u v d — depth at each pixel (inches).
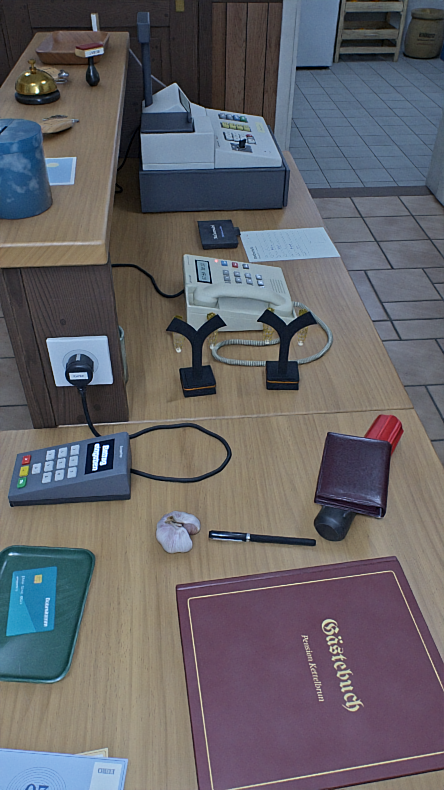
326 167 150.27
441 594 29.27
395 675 25.13
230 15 111.46
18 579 29.47
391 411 39.05
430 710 24.10
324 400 39.79
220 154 57.81
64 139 39.59
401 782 23.25
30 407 36.56
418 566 30.43
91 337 33.35
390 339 95.98
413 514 32.86
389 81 210.65
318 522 30.87
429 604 28.86
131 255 54.26
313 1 206.61
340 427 37.90
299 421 38.27
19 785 22.99
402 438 37.22
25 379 35.13
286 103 121.99
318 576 28.59
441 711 24.07
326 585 28.24
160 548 31.09
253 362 42.24
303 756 22.81
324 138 166.19
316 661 25.54
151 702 25.38
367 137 167.10
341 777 22.30
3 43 110.98
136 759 23.77
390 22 238.41
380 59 234.46
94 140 39.49
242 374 41.75
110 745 24.14
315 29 212.20
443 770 23.57
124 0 107.73
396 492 34.01
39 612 28.18
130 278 51.26
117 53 57.54
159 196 59.60
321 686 24.76
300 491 34.00
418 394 86.04
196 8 109.47
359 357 43.30
